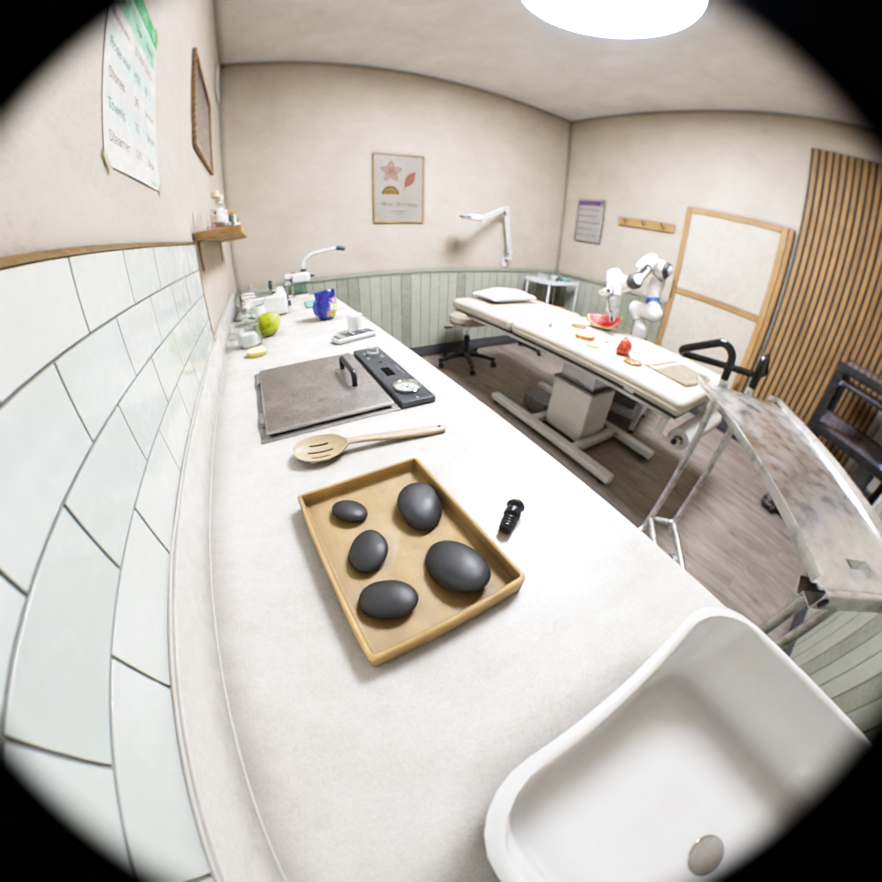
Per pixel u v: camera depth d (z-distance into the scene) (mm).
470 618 333
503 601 357
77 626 112
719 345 794
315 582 371
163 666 180
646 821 127
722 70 773
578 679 270
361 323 1177
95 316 214
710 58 723
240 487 502
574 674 276
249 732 213
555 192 2835
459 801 176
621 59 1076
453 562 368
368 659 276
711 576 1176
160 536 274
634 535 430
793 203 1145
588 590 362
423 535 432
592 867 102
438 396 772
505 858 88
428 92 1817
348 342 1094
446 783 191
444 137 2114
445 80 1787
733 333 1927
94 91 129
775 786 103
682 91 1191
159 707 145
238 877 72
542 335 1748
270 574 374
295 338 1148
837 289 1107
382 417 691
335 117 1707
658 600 338
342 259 2401
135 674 142
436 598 354
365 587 351
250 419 678
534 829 142
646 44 840
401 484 514
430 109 1919
